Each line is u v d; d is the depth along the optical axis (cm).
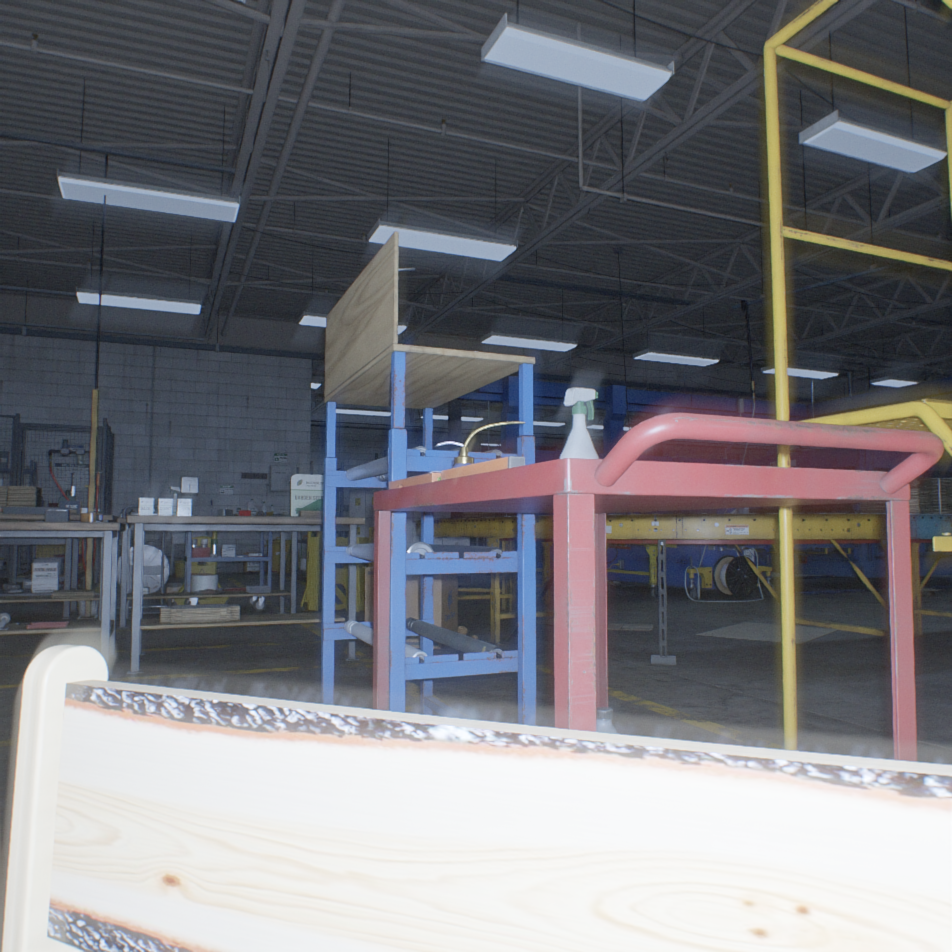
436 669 200.5
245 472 1403.7
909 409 141.7
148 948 54.5
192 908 53.5
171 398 1362.9
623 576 998.0
